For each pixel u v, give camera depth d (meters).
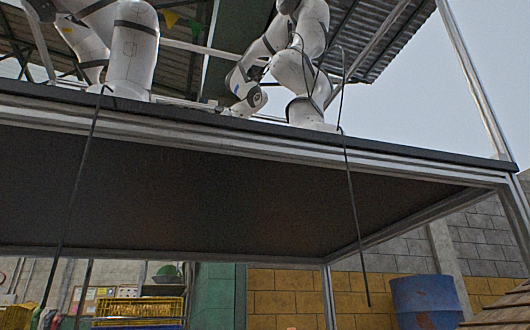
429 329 2.815
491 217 4.425
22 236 1.418
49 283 0.480
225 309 2.385
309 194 1.107
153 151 0.832
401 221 1.367
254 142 0.770
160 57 7.049
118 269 9.220
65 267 8.885
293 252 1.833
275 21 1.333
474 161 0.951
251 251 1.785
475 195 1.063
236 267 2.552
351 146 0.837
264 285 3.138
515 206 0.942
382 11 3.696
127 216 1.244
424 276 2.989
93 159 0.860
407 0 1.587
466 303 3.635
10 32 6.958
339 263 3.471
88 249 1.616
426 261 3.805
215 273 2.477
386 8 3.647
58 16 1.048
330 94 1.158
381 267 3.597
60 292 8.606
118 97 0.694
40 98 0.648
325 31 1.135
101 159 0.861
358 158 0.835
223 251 1.767
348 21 3.825
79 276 8.883
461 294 3.669
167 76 7.507
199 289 2.829
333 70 4.454
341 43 4.095
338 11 3.725
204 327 2.296
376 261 3.612
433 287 2.943
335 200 1.161
